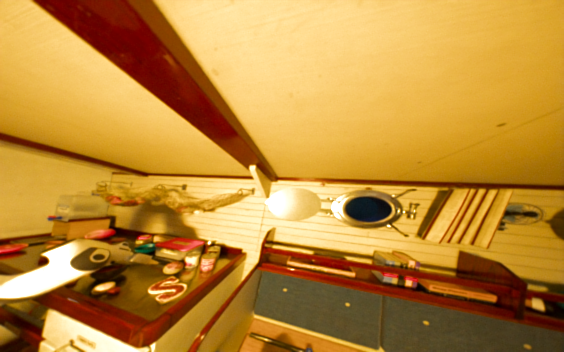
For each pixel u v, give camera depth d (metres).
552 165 0.438
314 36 0.178
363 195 0.731
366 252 0.745
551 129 0.295
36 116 0.439
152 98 0.314
